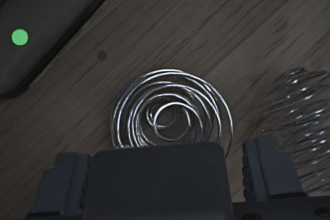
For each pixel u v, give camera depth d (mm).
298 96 360
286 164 252
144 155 202
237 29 357
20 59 308
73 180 256
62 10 308
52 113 354
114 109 344
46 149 355
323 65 360
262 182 245
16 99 353
